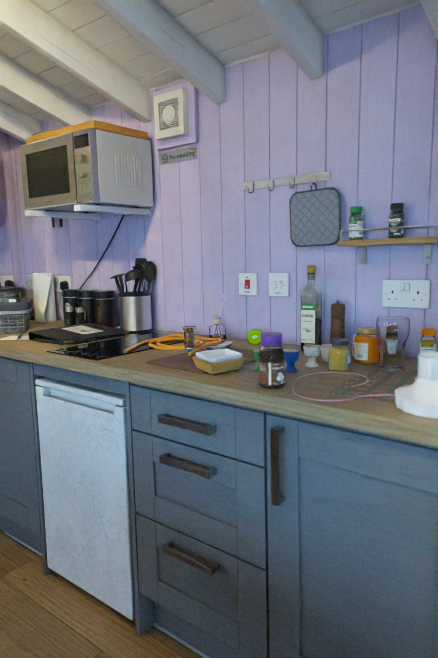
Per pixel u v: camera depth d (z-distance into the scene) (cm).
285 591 130.7
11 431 210.5
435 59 148.2
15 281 298.0
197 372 148.2
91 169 196.8
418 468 105.0
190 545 150.8
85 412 175.7
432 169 152.1
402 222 154.7
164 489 156.0
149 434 156.9
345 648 122.5
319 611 125.8
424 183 153.9
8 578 204.6
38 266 287.9
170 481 153.8
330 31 165.7
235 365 149.1
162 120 211.8
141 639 170.5
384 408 111.7
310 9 158.0
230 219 200.3
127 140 209.0
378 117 160.0
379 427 106.8
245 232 196.9
